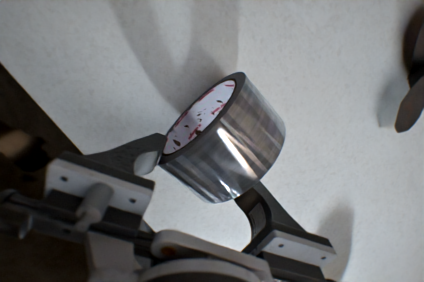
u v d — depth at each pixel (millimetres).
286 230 109
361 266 370
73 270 1143
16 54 178
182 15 197
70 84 194
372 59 253
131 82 204
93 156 104
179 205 255
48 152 941
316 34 229
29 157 929
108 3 182
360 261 365
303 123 258
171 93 215
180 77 213
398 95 277
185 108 223
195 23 201
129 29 191
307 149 271
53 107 196
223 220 276
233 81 166
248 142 135
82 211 73
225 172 137
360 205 323
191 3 195
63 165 81
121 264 78
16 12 170
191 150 129
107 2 181
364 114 274
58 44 183
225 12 204
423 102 264
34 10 172
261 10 210
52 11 175
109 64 196
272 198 149
